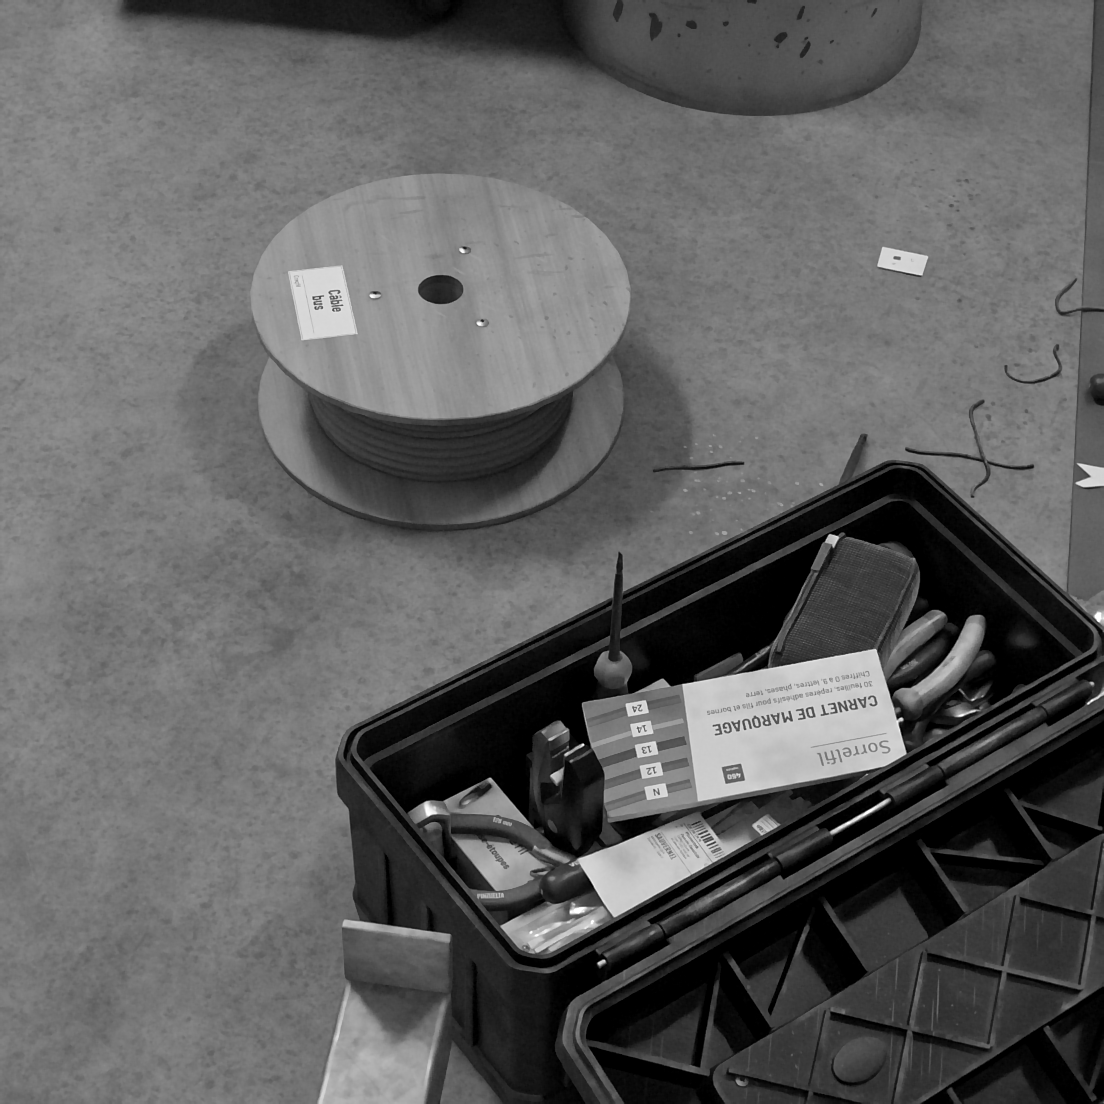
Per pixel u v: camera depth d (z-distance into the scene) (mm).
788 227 2333
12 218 2315
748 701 1740
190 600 2001
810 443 2139
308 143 2400
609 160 2393
